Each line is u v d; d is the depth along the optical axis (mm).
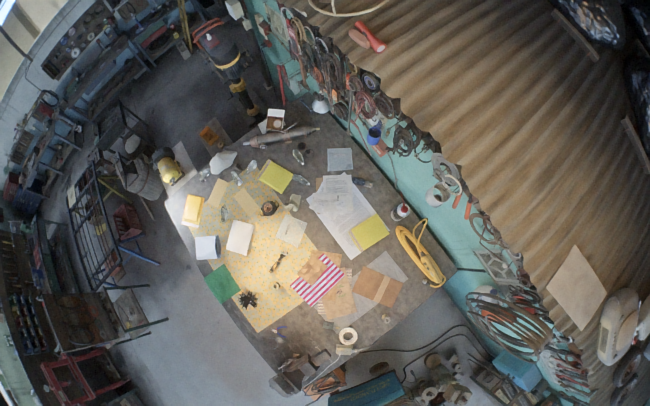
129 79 3130
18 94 1289
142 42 2810
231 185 1999
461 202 1305
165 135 3138
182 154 2130
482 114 856
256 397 2419
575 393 869
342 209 1959
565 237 757
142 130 2922
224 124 3157
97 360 2144
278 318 1785
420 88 907
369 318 1793
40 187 2776
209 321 2627
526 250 806
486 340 2406
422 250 1867
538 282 781
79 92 2391
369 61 954
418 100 920
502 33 847
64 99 2316
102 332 1512
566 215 765
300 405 2412
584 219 746
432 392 2164
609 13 445
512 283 1273
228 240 1887
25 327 1026
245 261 1874
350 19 977
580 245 745
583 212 736
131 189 2452
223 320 2637
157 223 2869
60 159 2808
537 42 801
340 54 1176
